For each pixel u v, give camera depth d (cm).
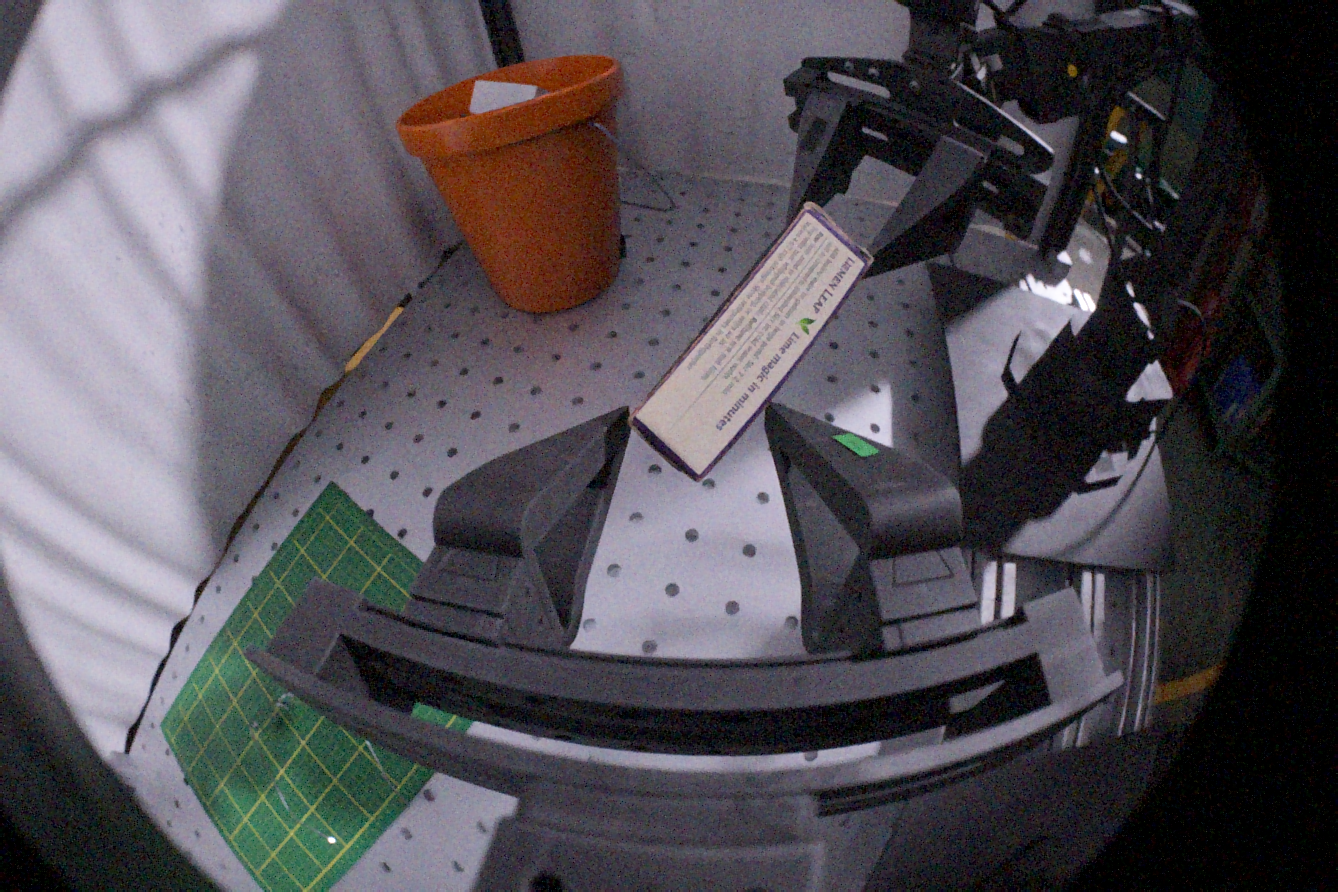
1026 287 36.9
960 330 35.4
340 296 55.4
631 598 32.2
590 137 39.7
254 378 44.3
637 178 78.6
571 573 10.2
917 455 33.2
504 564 7.4
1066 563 17.4
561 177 41.1
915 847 9.2
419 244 65.6
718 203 66.8
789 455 10.6
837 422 37.9
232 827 17.1
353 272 55.7
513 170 39.1
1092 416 19.9
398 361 56.8
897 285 47.5
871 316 45.3
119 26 16.6
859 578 5.9
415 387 52.9
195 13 23.7
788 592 29.3
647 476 39.2
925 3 10.5
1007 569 20.3
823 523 9.4
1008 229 12.5
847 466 7.4
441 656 5.9
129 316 29.0
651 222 66.3
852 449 8.0
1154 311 11.8
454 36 58.6
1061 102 11.0
